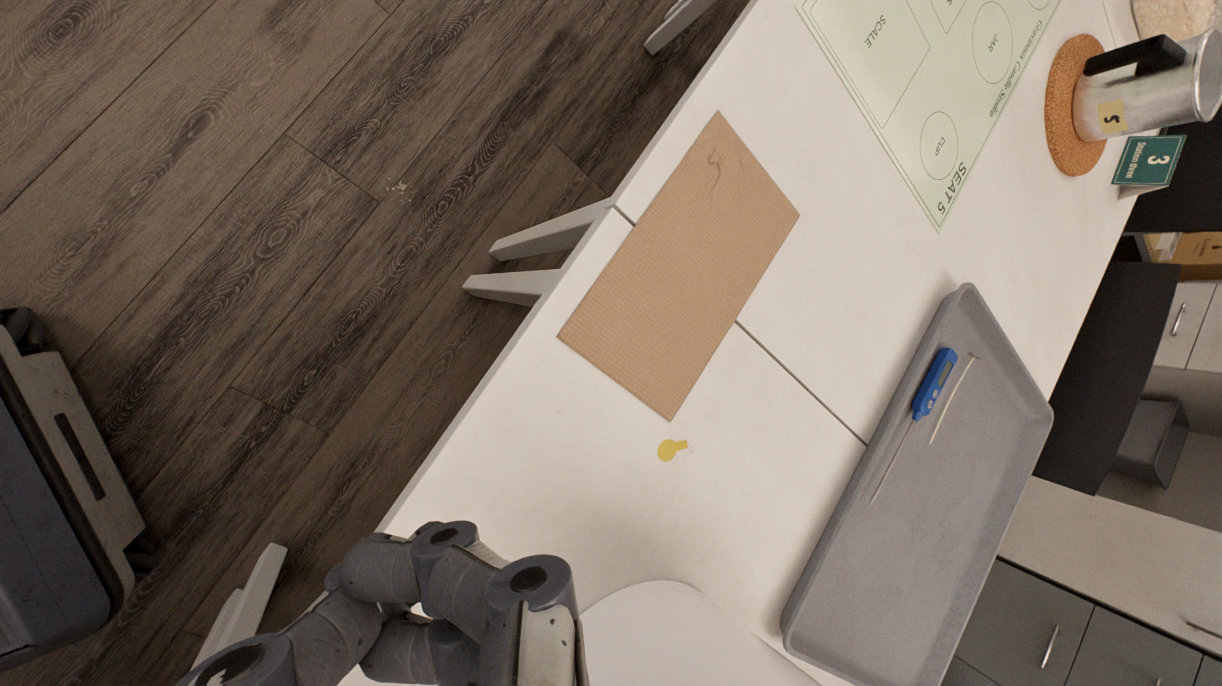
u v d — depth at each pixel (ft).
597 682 0.989
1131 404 2.346
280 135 2.731
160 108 2.485
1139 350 2.429
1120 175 2.376
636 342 1.190
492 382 1.035
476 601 0.304
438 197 3.156
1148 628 5.453
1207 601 5.036
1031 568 6.218
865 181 1.530
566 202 3.573
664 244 1.194
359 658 0.363
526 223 3.449
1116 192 2.433
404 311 3.134
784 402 1.465
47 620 1.920
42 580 1.925
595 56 3.556
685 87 3.946
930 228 1.720
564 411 1.123
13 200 2.281
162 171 2.515
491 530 1.070
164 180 2.522
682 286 1.236
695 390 1.298
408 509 0.982
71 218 2.377
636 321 1.183
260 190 2.715
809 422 1.528
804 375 1.493
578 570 1.187
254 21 2.623
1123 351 2.472
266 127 2.697
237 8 2.585
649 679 0.944
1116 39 2.251
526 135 3.381
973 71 1.734
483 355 3.406
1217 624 4.906
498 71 3.247
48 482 2.012
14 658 1.895
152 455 2.618
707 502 1.362
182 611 2.754
